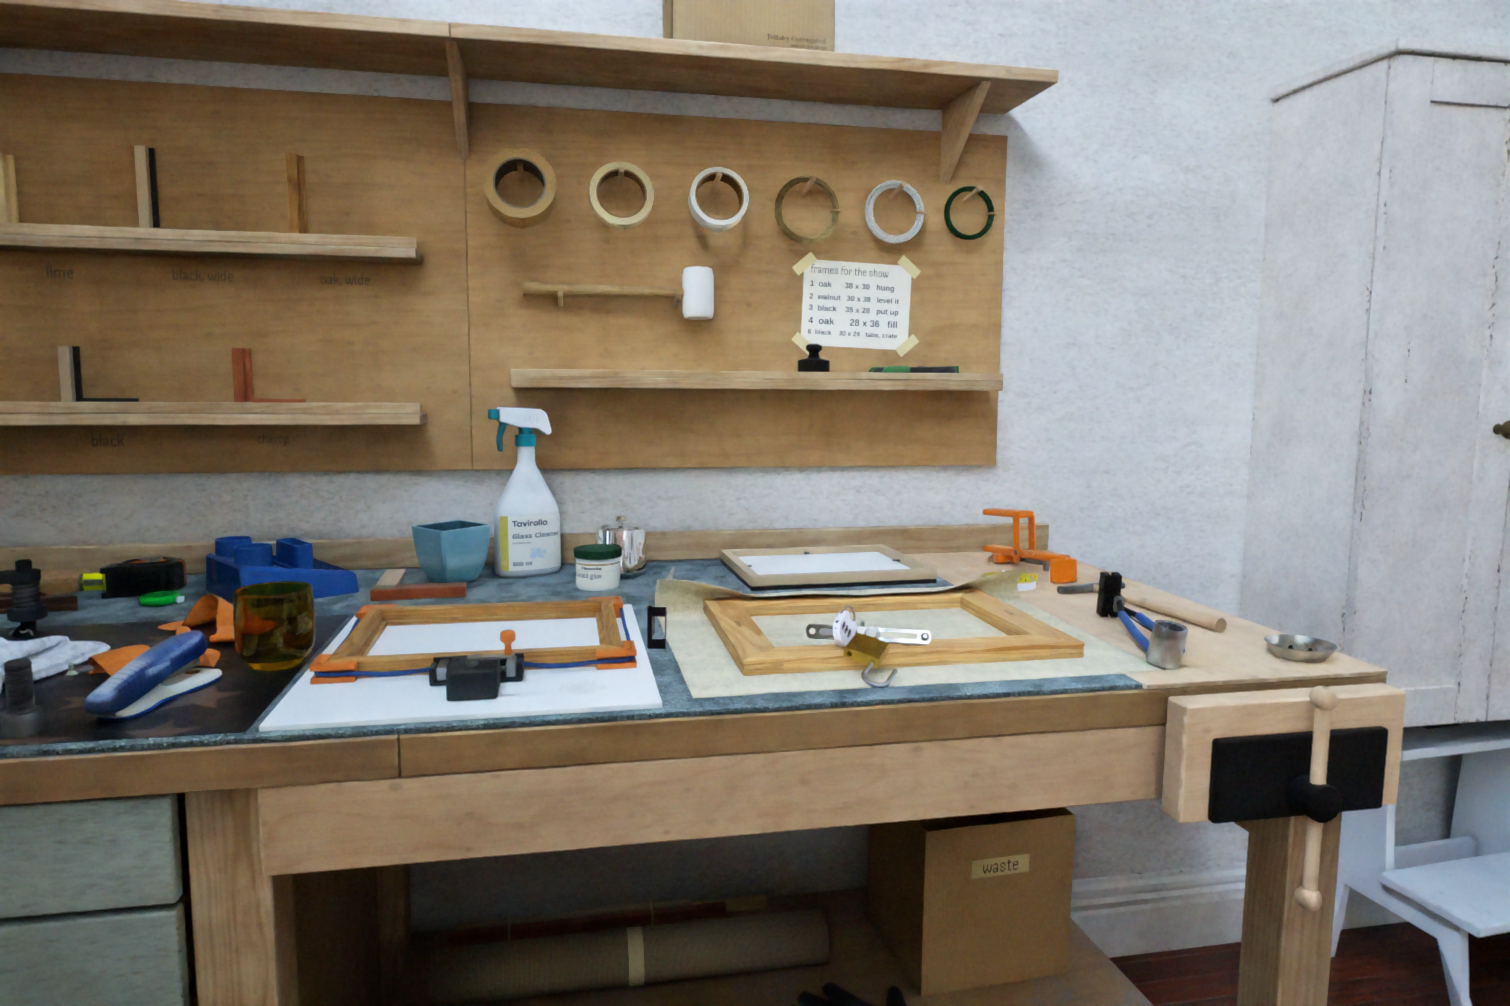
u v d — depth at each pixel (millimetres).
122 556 1528
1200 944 2047
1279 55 1877
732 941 1543
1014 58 1772
